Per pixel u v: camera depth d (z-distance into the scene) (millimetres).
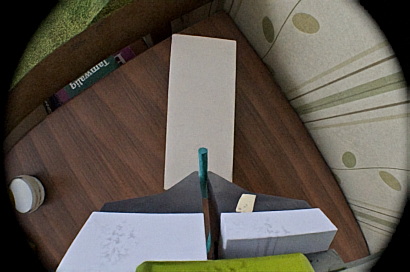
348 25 113
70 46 153
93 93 194
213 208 81
